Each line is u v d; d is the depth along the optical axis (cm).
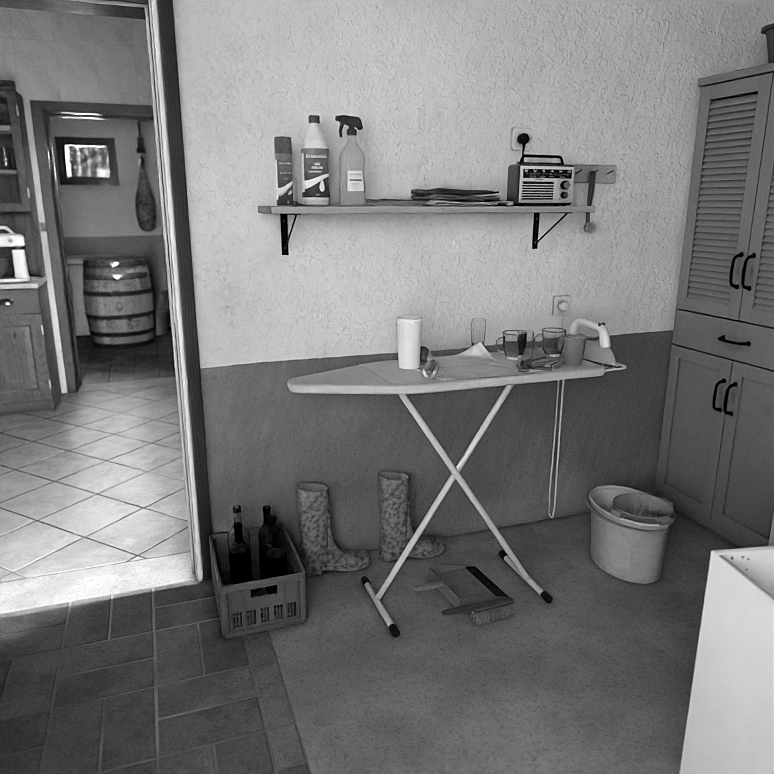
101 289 651.5
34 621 235.0
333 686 203.6
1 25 444.9
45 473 362.9
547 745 181.5
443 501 289.7
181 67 214.7
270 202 234.3
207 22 214.0
